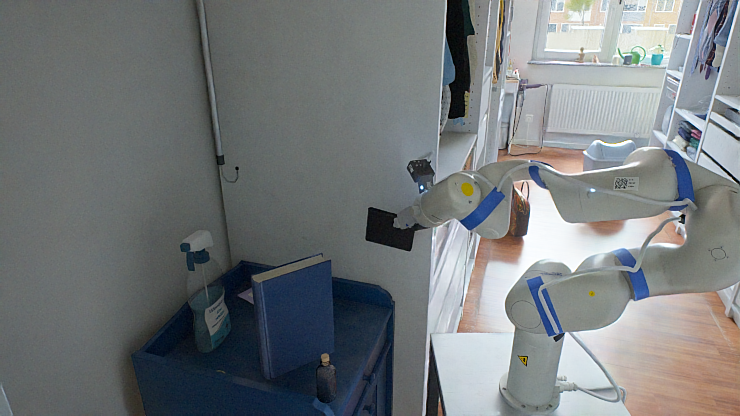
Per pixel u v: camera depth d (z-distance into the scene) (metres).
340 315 1.198
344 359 1.049
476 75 1.916
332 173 1.168
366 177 1.143
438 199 0.869
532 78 5.079
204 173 1.236
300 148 1.170
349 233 1.217
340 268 1.267
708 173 0.758
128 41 0.953
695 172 0.763
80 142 0.877
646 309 2.452
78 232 0.896
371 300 1.236
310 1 1.028
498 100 3.365
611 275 0.769
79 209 0.892
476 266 2.858
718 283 0.690
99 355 0.979
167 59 1.062
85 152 0.890
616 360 2.100
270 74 1.121
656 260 0.758
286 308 0.957
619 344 2.199
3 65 0.733
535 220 3.467
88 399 0.965
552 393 0.984
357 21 1.013
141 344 1.091
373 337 1.119
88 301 0.936
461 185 0.848
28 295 0.816
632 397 1.902
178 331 1.092
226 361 1.044
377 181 1.138
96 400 0.985
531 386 0.960
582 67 4.893
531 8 4.838
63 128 0.841
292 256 1.303
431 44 0.983
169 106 1.085
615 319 0.755
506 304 0.858
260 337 0.958
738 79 2.838
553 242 3.146
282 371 1.005
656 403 1.873
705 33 3.304
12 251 0.781
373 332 1.136
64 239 0.869
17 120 0.763
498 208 0.865
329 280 0.998
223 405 0.945
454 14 1.428
